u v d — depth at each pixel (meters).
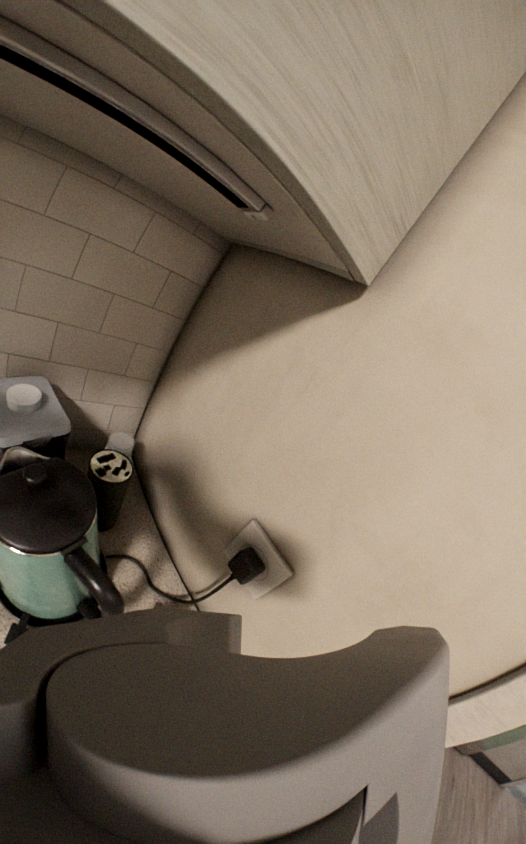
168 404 0.448
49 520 0.150
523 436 0.131
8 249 0.165
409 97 0.073
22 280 0.204
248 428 0.307
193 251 0.346
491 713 0.078
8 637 0.115
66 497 0.178
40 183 0.140
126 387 0.442
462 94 0.072
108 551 0.330
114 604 0.152
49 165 0.131
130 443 0.412
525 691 0.069
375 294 0.217
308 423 0.254
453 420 0.168
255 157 0.095
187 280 0.378
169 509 0.418
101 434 0.468
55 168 0.138
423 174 0.134
